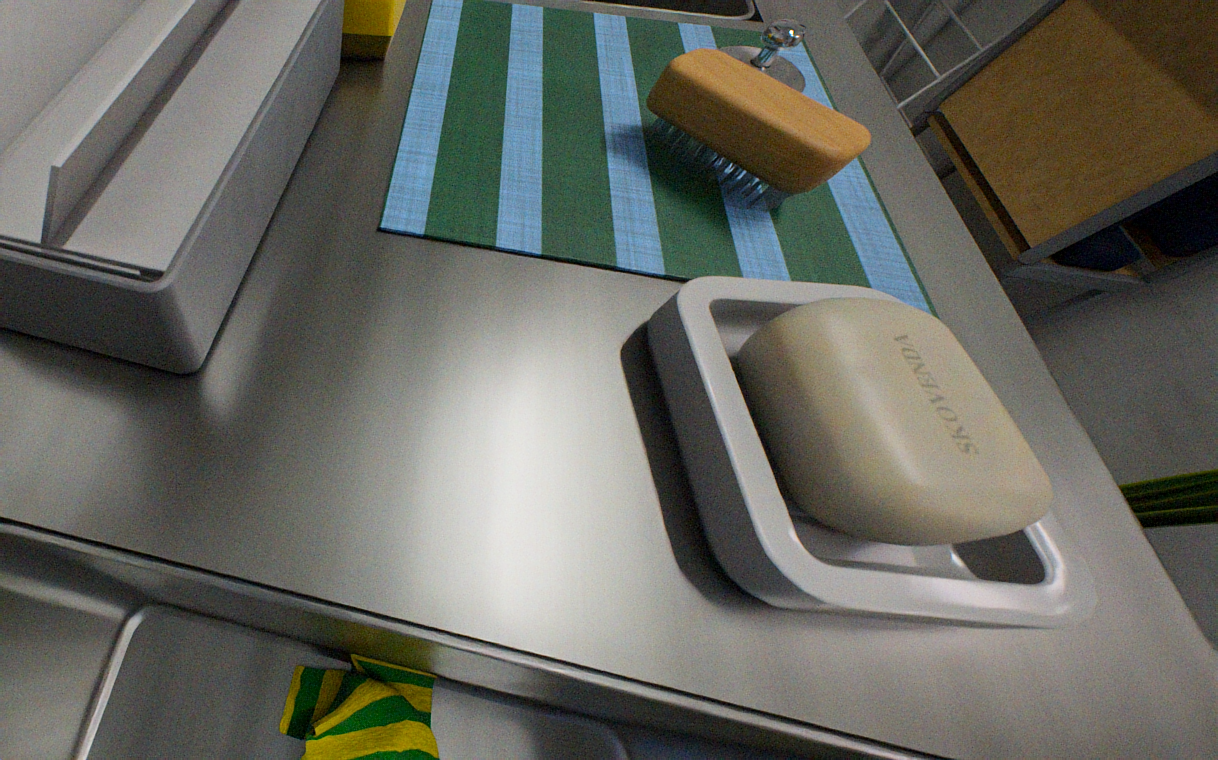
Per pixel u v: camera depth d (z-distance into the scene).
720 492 0.142
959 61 1.453
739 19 0.303
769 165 0.197
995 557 0.134
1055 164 0.953
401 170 0.229
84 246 0.149
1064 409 0.171
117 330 0.157
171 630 0.289
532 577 0.144
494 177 0.226
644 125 0.246
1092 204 0.890
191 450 0.163
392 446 0.164
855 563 0.138
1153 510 0.826
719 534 0.141
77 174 0.138
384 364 0.180
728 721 0.131
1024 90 1.027
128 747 0.262
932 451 0.120
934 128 1.197
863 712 0.128
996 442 0.120
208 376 0.177
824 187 0.224
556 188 0.223
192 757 0.260
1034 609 0.119
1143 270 1.016
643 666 0.133
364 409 0.171
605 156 0.234
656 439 0.165
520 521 0.152
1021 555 0.130
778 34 0.241
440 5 0.305
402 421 0.168
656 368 0.175
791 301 0.166
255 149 0.170
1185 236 0.886
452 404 0.172
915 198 0.224
